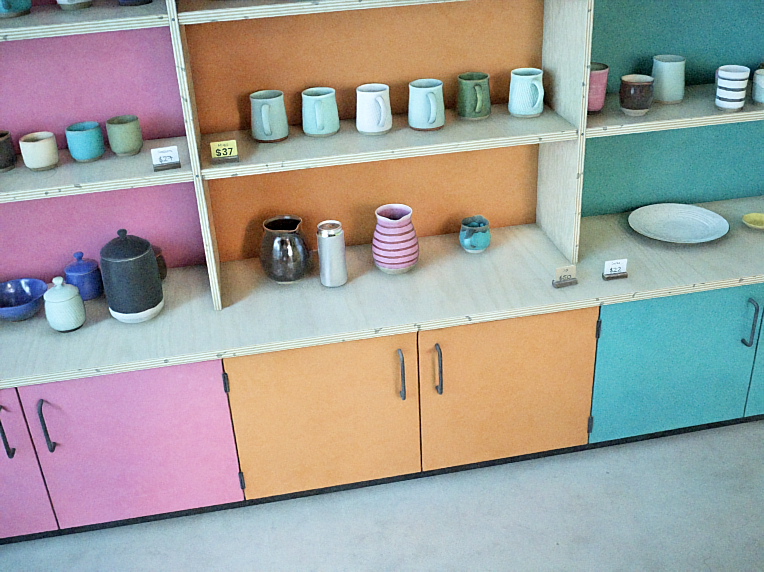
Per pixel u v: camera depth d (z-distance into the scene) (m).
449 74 2.177
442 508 2.181
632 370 2.174
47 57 1.975
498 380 2.108
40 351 1.935
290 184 2.232
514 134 2.016
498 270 2.181
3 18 1.795
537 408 2.172
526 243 2.311
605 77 2.074
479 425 2.162
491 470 2.300
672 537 2.054
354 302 2.069
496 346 2.059
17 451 1.942
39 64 1.978
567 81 2.057
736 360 2.227
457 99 2.125
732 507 2.132
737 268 2.132
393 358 2.019
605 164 2.380
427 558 2.034
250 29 2.034
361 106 2.035
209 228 1.965
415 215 2.341
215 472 2.074
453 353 2.045
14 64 1.968
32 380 1.855
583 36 1.928
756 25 2.273
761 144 2.445
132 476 2.033
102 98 2.041
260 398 2.000
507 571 1.987
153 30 1.993
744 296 2.134
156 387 1.934
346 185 2.263
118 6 1.846
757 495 2.164
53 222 2.158
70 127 1.985
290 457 2.096
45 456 1.962
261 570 2.023
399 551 2.058
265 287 2.157
